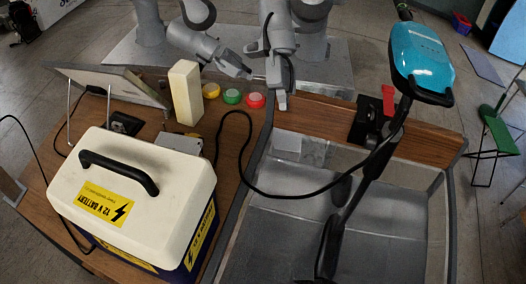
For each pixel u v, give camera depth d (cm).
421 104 237.2
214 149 92.5
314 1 59.2
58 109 220.0
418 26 52.6
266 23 68.4
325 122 91.0
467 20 369.0
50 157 86.8
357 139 90.4
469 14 382.3
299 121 94.0
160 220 48.4
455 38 357.4
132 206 49.7
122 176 54.0
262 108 105.8
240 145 94.0
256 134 97.3
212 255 67.6
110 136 60.9
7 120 209.6
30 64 278.0
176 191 52.5
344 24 332.6
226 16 332.6
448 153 83.1
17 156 181.3
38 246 134.8
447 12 402.6
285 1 69.6
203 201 56.1
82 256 64.8
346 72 125.4
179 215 49.3
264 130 96.0
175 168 56.0
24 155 182.8
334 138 94.7
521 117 239.3
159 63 126.2
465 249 142.4
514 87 284.6
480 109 235.1
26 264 125.0
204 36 91.0
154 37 134.5
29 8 293.1
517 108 250.9
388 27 341.1
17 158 179.9
